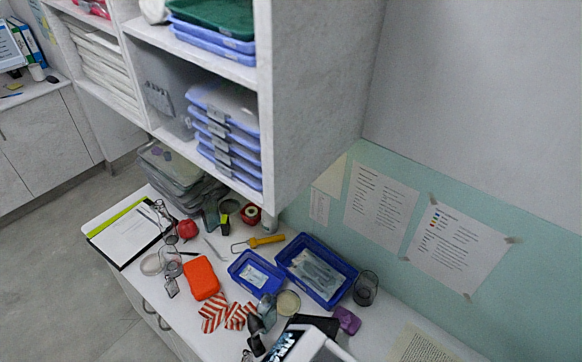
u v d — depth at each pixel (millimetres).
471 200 857
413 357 1121
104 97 1128
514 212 800
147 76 902
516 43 636
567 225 743
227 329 1190
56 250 2475
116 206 1602
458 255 970
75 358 1949
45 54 2577
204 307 1245
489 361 1112
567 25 577
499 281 928
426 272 1093
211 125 767
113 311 2146
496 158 769
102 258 2425
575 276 783
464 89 738
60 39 1124
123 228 1482
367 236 1193
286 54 551
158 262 1372
